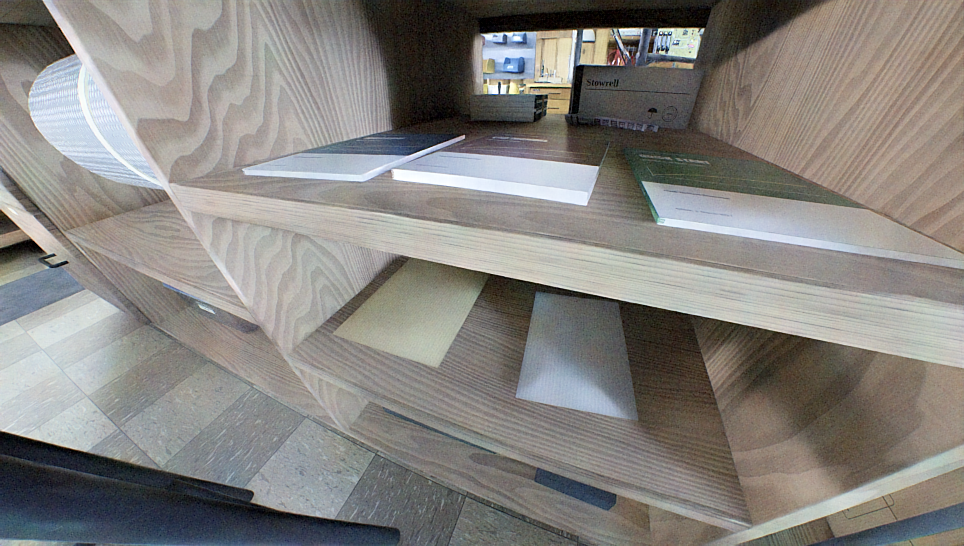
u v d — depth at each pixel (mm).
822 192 177
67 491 127
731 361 292
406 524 470
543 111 654
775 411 214
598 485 251
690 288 110
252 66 257
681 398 307
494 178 173
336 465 550
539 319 405
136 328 865
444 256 148
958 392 107
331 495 503
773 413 216
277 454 561
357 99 392
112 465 272
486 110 566
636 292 120
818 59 227
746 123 344
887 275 97
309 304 385
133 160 347
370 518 475
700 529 269
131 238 498
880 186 160
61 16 148
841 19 205
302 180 209
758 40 335
